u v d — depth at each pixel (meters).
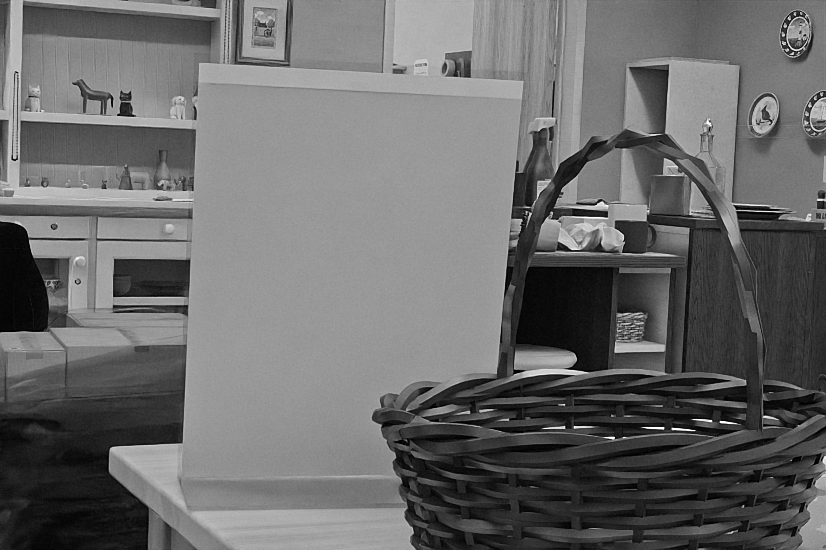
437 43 9.502
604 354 3.824
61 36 5.699
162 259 5.956
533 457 0.663
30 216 5.269
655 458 0.668
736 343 3.944
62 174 5.750
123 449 1.079
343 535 0.860
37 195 5.517
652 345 3.870
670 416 0.880
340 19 6.209
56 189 5.545
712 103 6.619
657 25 6.905
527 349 3.889
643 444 0.667
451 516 0.699
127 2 5.617
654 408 0.881
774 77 6.478
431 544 0.712
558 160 6.844
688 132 6.577
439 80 0.959
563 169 0.802
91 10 5.708
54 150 5.728
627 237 3.855
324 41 6.187
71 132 5.750
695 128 6.592
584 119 6.778
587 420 0.875
